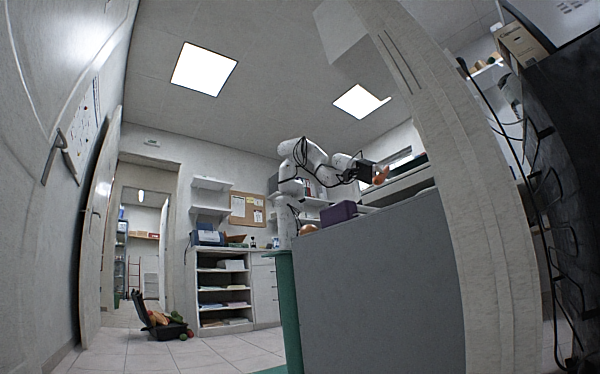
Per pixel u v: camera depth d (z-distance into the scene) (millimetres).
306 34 1731
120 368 756
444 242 432
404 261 502
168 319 1666
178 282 2188
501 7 318
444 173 315
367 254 591
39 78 320
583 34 137
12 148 274
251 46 1786
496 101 1308
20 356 187
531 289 178
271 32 1676
